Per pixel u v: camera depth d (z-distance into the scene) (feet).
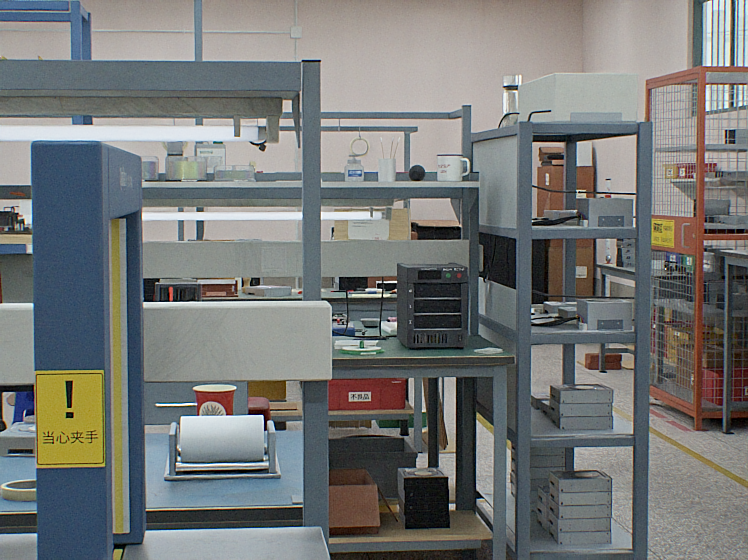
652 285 30.449
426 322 15.028
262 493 8.355
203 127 8.509
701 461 22.651
